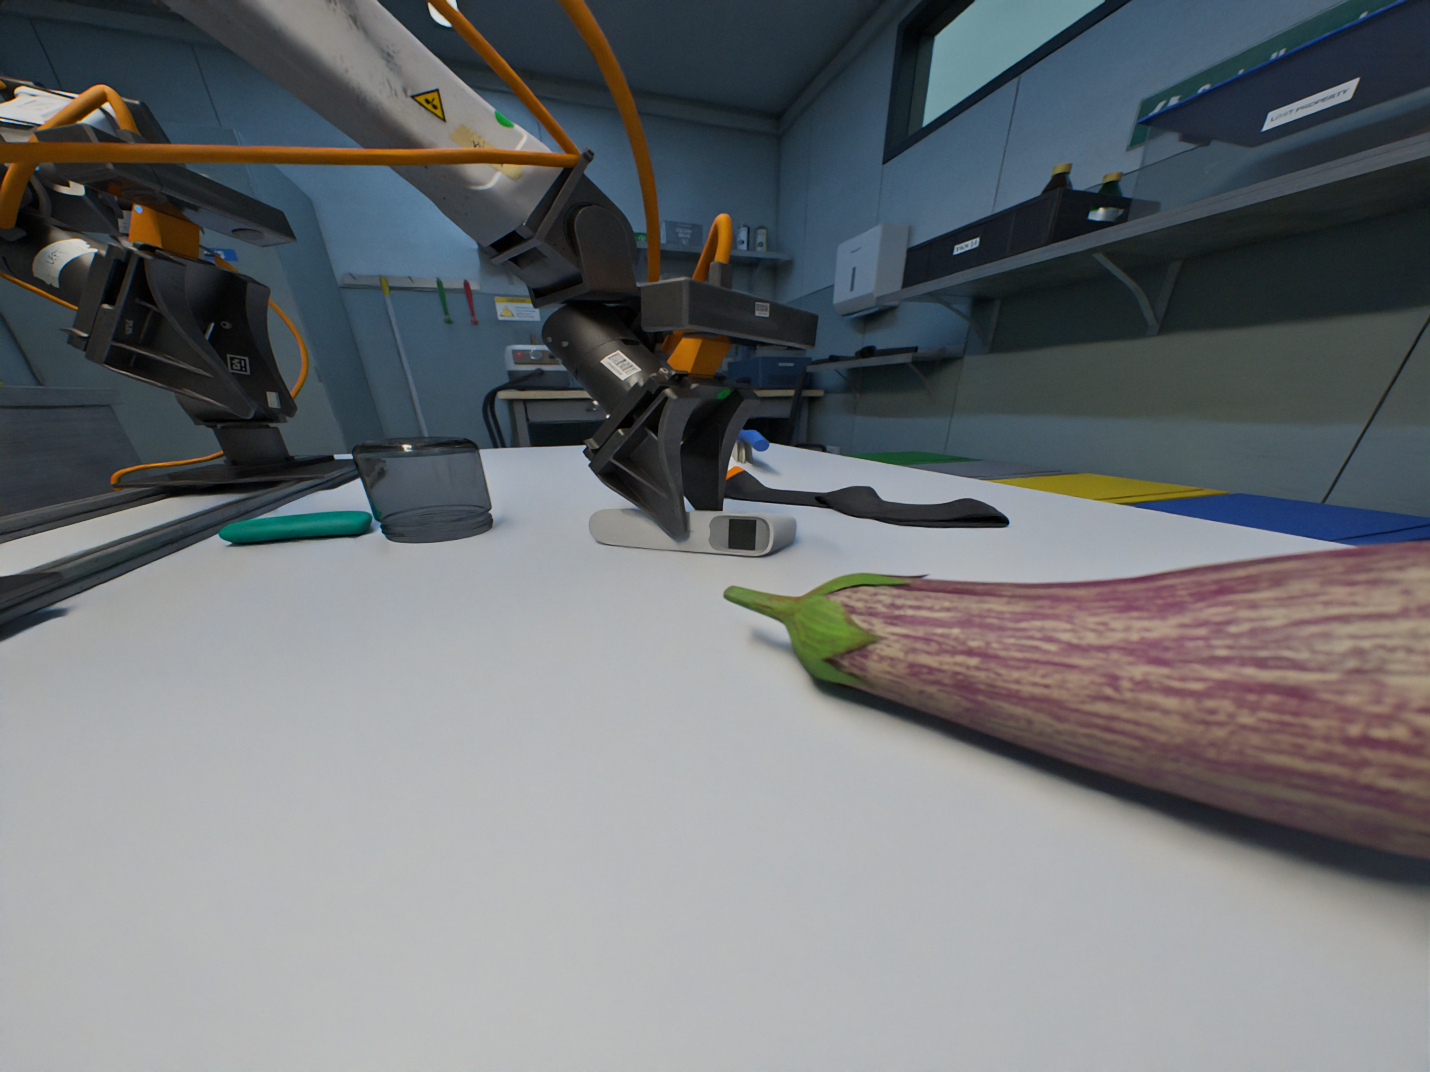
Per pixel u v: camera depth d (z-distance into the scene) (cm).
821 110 219.9
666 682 18.9
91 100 27.1
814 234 240.0
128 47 180.0
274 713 17.2
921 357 171.7
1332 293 91.8
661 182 246.3
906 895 10.7
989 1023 8.5
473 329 248.6
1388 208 81.6
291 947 9.8
